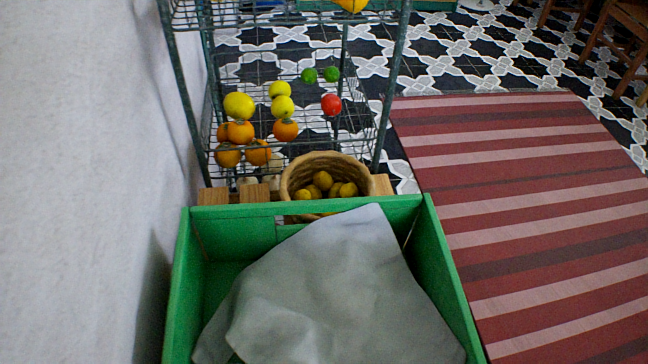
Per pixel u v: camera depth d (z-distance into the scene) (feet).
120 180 1.353
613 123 5.872
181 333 1.427
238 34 7.266
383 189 2.475
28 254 0.757
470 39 7.510
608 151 5.337
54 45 0.911
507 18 8.426
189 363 1.487
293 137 2.782
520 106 5.975
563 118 5.830
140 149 1.599
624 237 4.246
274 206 1.706
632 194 4.744
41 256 0.809
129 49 1.502
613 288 3.772
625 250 4.114
